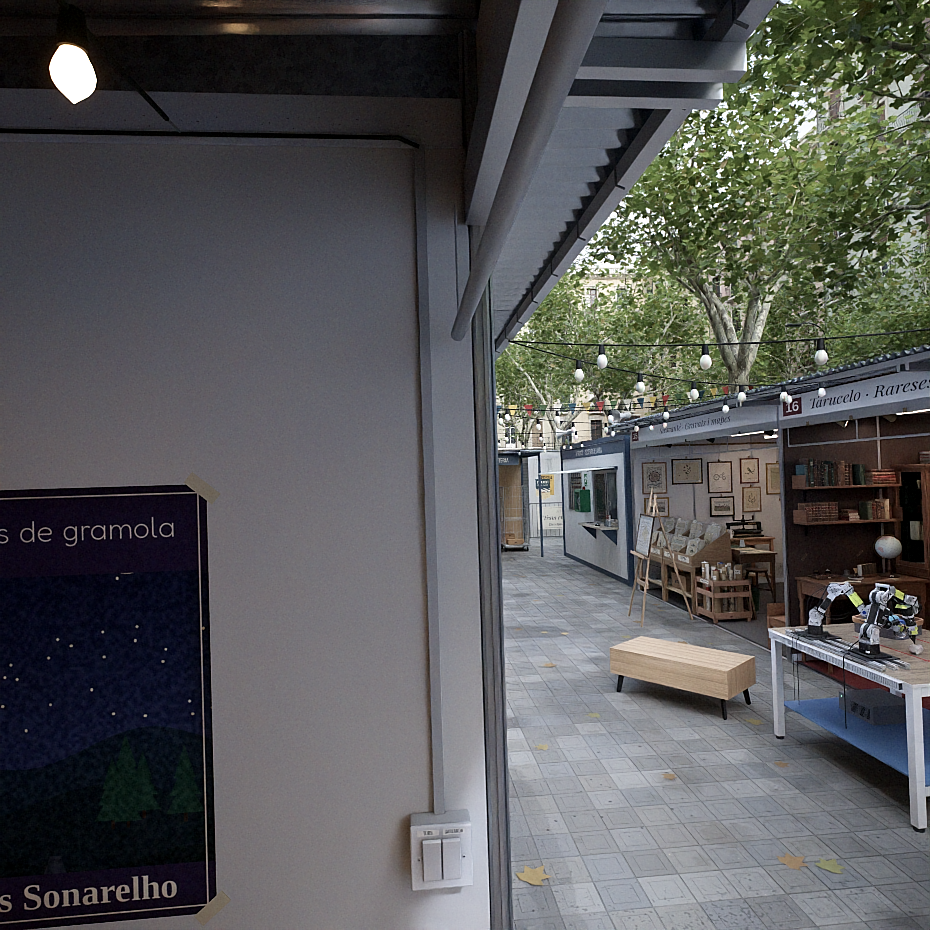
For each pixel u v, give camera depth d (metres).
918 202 10.570
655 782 3.789
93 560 0.884
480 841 0.928
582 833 3.272
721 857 3.033
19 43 0.905
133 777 0.884
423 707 0.924
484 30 0.860
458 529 0.933
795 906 2.678
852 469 6.080
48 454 0.883
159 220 0.903
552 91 0.321
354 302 0.925
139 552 0.890
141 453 0.895
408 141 0.921
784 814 3.392
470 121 0.946
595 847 3.146
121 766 0.883
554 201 1.620
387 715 0.919
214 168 0.911
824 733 4.404
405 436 0.929
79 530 0.883
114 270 0.896
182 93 0.907
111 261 0.896
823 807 3.449
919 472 6.194
